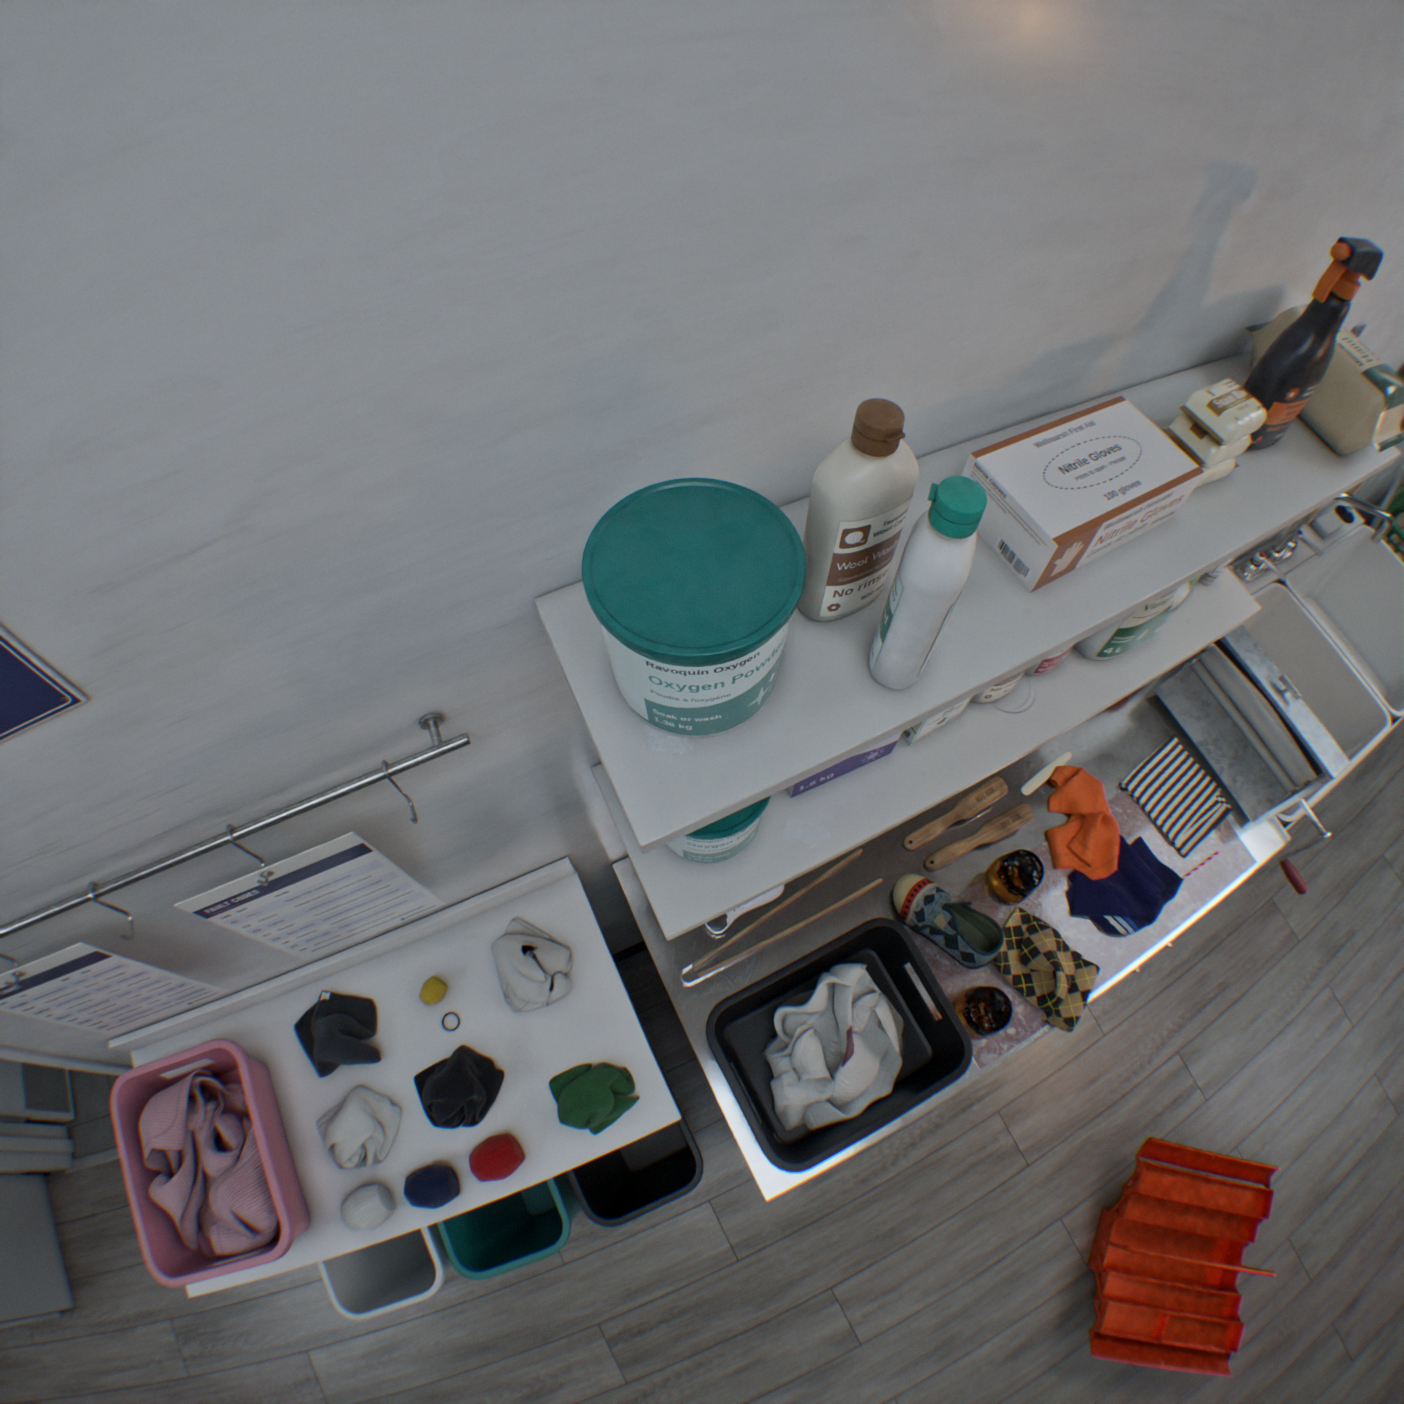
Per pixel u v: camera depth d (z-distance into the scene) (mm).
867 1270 1600
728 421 568
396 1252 1435
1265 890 2105
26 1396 1172
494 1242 1381
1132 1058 1862
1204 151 528
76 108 218
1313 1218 1544
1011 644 603
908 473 492
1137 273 633
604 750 553
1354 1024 1843
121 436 346
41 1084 1605
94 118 225
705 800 532
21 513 341
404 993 1100
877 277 513
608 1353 1486
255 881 670
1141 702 1474
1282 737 1289
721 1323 1534
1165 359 787
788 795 922
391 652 600
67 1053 945
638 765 546
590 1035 1076
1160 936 1211
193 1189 845
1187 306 716
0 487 322
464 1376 1431
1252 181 584
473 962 1131
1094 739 1429
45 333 281
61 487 345
